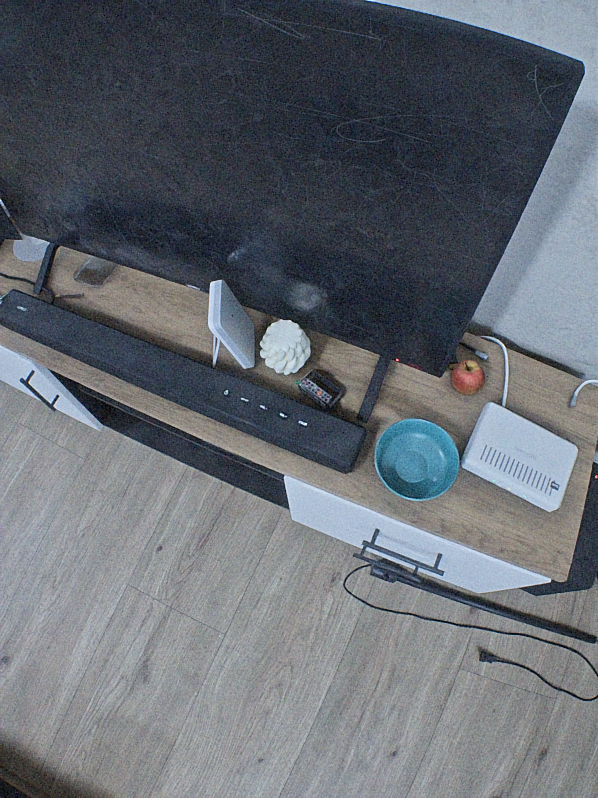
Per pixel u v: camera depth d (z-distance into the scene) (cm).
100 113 56.1
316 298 76.5
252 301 85.1
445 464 79.9
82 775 102.0
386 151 47.0
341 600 123.7
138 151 60.7
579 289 78.9
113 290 96.9
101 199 74.3
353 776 104.5
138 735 107.8
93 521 131.4
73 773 102.1
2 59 51.1
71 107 56.6
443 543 79.9
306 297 77.4
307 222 61.8
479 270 56.6
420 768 105.1
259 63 42.6
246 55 42.1
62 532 129.7
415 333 73.8
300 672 116.0
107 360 83.7
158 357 83.9
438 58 35.6
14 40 47.6
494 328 98.9
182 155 58.7
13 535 128.8
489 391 87.7
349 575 125.5
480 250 53.7
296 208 60.2
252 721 110.5
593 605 121.4
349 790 103.0
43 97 56.2
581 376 98.9
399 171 48.7
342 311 76.8
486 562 80.3
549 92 33.9
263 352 84.3
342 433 78.3
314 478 81.0
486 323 98.7
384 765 105.7
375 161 48.8
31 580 123.6
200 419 85.2
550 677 113.7
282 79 43.5
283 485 122.7
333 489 80.3
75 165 68.2
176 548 128.9
